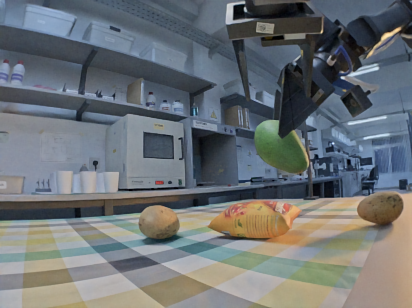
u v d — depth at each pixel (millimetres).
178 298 177
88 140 1466
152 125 1371
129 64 1582
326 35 301
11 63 1134
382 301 122
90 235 423
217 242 374
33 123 1195
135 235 440
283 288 182
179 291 192
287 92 297
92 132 1493
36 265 221
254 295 176
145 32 1988
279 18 187
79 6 1505
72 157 1370
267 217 350
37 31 995
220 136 1998
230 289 192
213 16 2207
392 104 5945
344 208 596
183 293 187
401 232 271
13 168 1080
